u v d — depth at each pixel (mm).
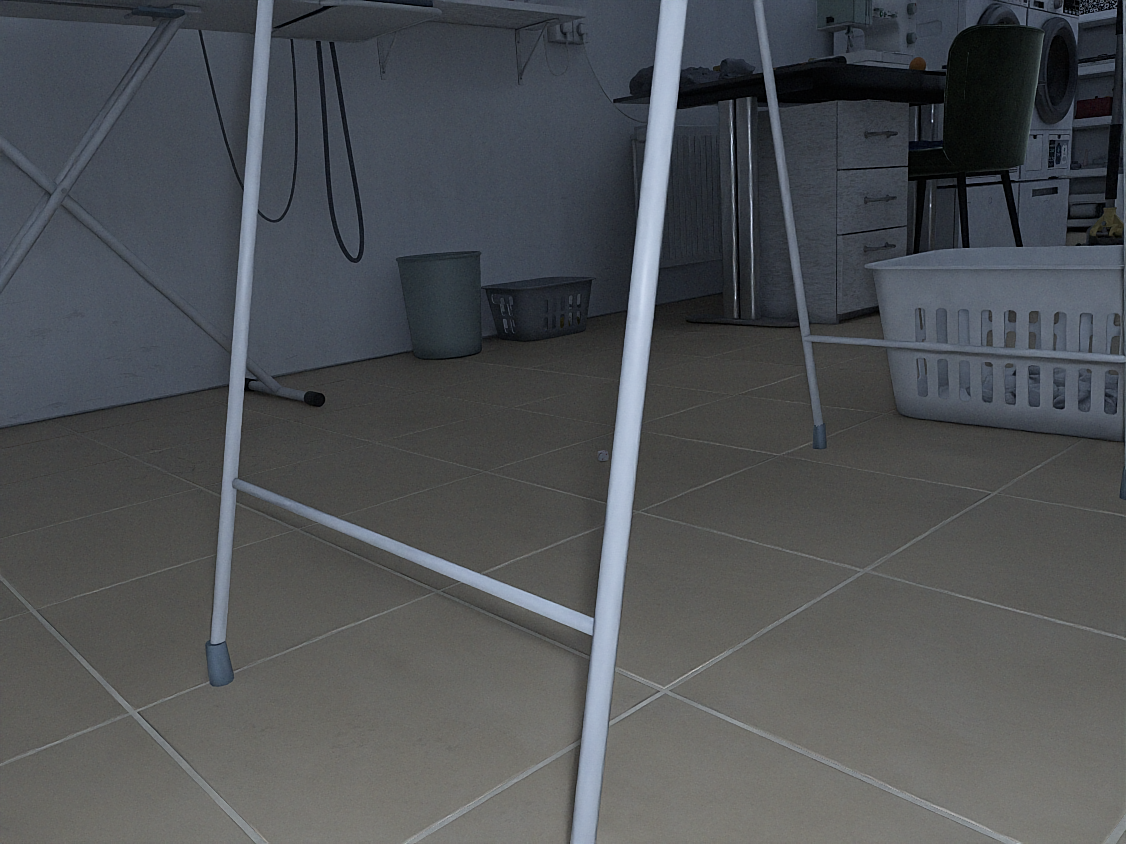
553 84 3088
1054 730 699
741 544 1111
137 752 757
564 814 643
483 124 2916
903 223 2937
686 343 2627
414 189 2776
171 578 1130
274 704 817
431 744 739
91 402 2239
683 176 3444
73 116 2133
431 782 690
